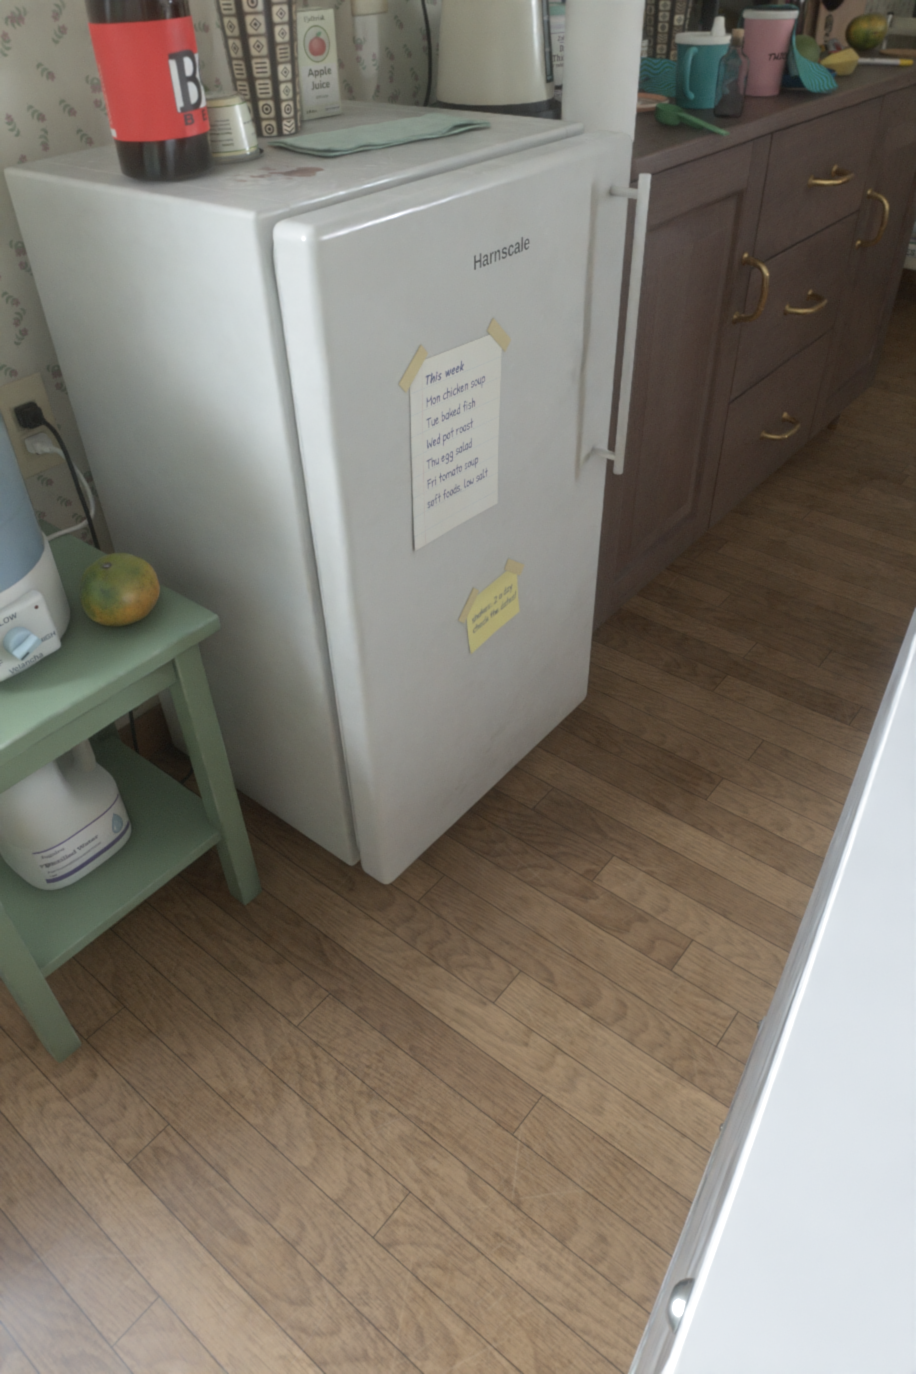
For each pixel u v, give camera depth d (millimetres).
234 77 945
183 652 966
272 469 877
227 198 756
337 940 1189
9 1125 1011
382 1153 981
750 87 1374
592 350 1068
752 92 1376
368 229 730
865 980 174
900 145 1734
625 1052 1061
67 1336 853
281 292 744
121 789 1203
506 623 1166
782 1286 135
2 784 860
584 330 1038
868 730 1460
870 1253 138
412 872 1270
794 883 1237
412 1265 896
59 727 853
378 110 1094
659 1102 1014
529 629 1221
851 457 2176
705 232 1260
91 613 916
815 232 1580
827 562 1833
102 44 747
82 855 1074
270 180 805
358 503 853
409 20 1287
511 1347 840
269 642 1056
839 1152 150
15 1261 904
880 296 2000
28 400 1072
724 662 1600
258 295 761
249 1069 1057
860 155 1588
